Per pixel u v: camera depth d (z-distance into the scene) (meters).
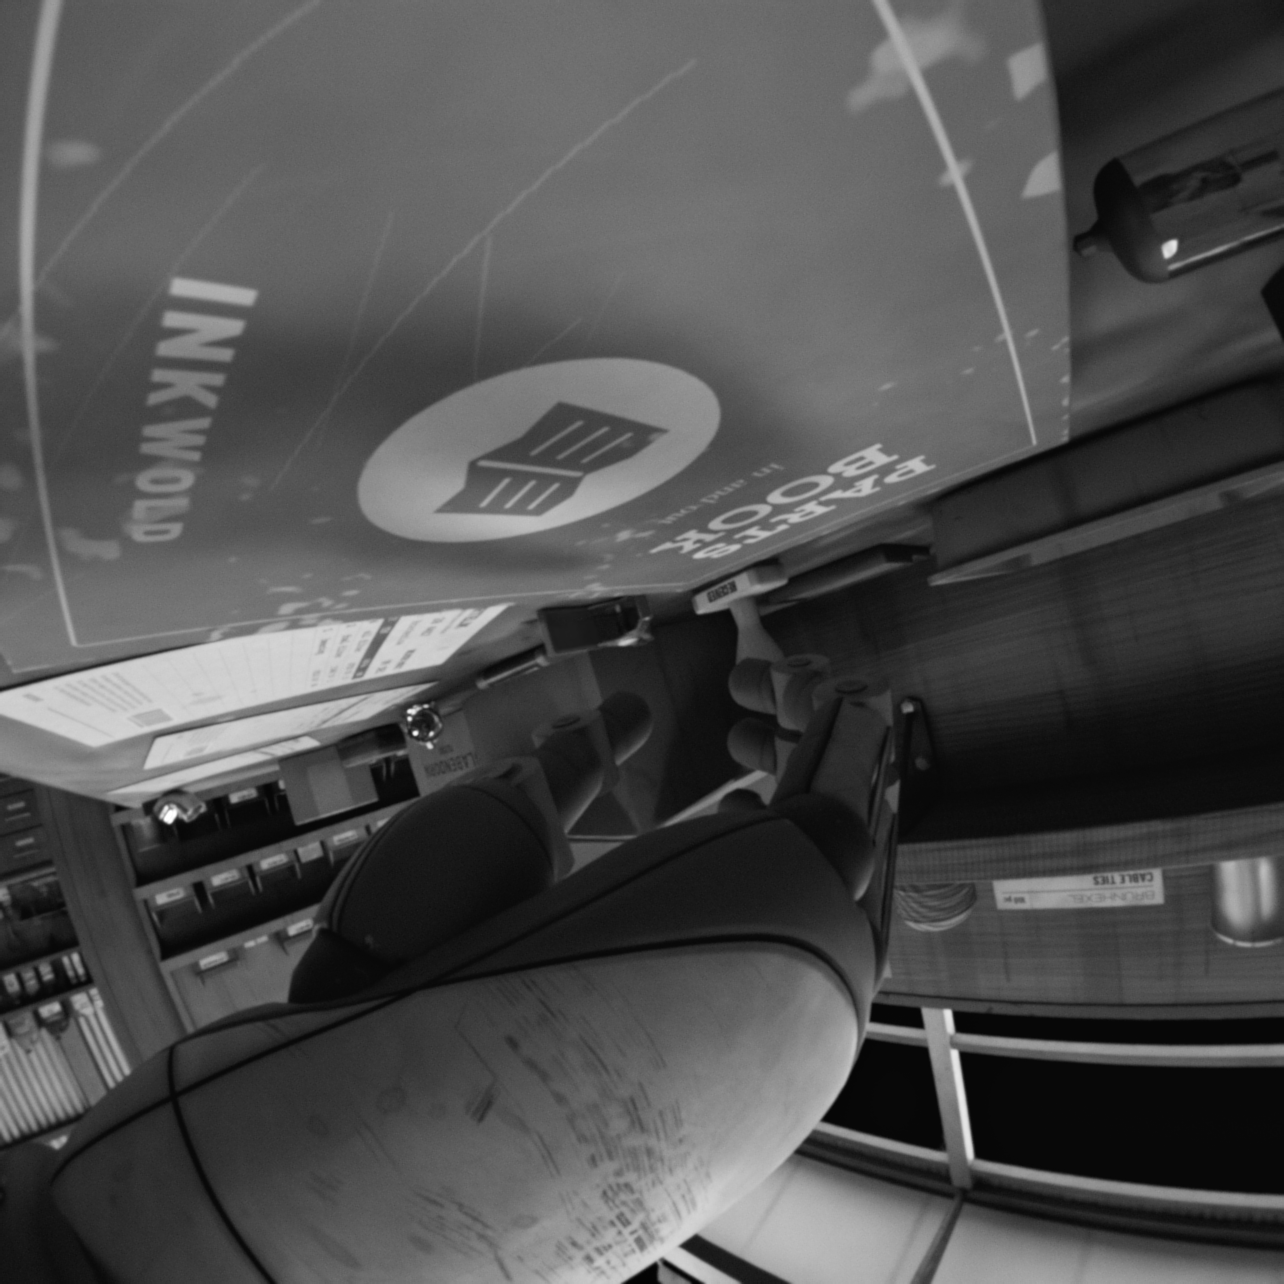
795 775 0.090
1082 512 0.235
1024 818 0.474
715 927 0.060
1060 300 0.071
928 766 0.638
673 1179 0.053
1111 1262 2.172
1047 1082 2.684
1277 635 0.375
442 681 0.452
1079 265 0.087
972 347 0.084
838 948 0.068
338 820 2.008
